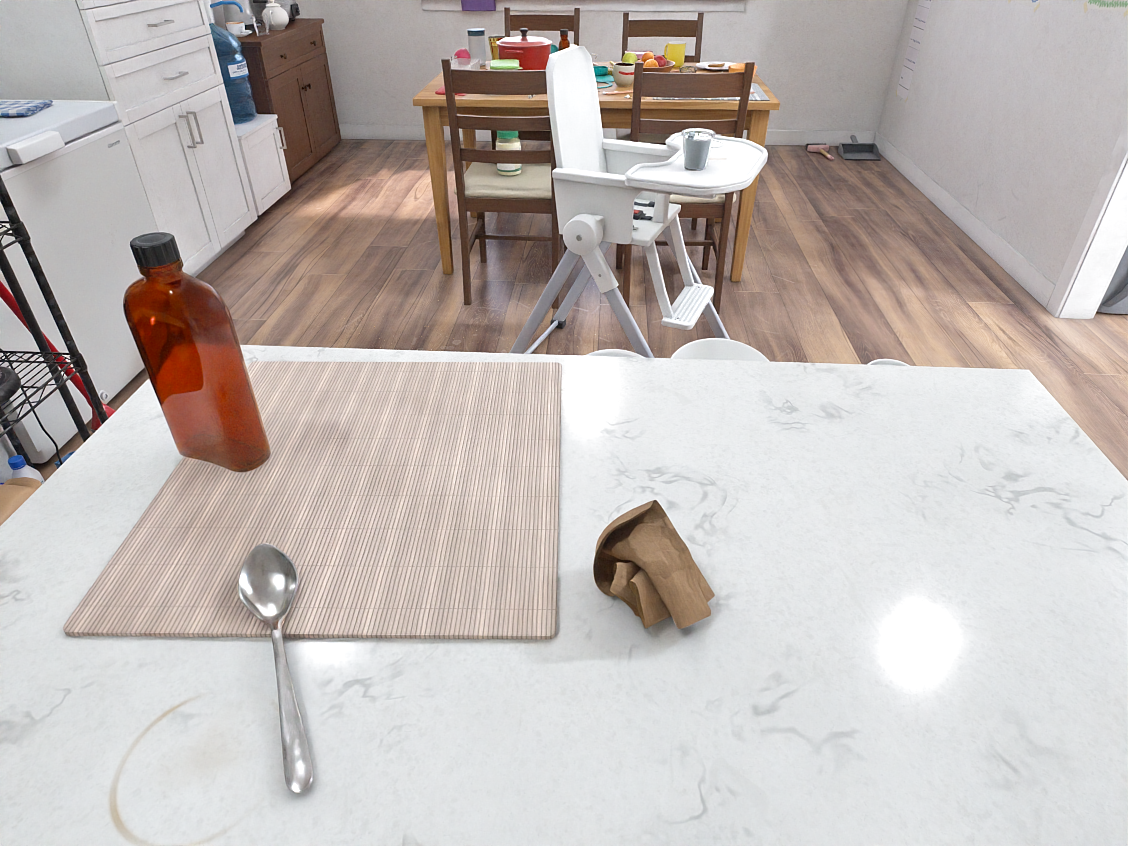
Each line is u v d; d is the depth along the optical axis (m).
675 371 0.806
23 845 0.399
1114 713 0.462
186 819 0.410
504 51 3.111
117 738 0.451
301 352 0.844
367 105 5.032
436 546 0.580
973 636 0.511
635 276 3.210
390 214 3.877
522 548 0.578
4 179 1.917
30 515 0.618
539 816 0.411
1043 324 2.826
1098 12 2.698
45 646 0.507
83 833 0.404
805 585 0.550
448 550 0.576
